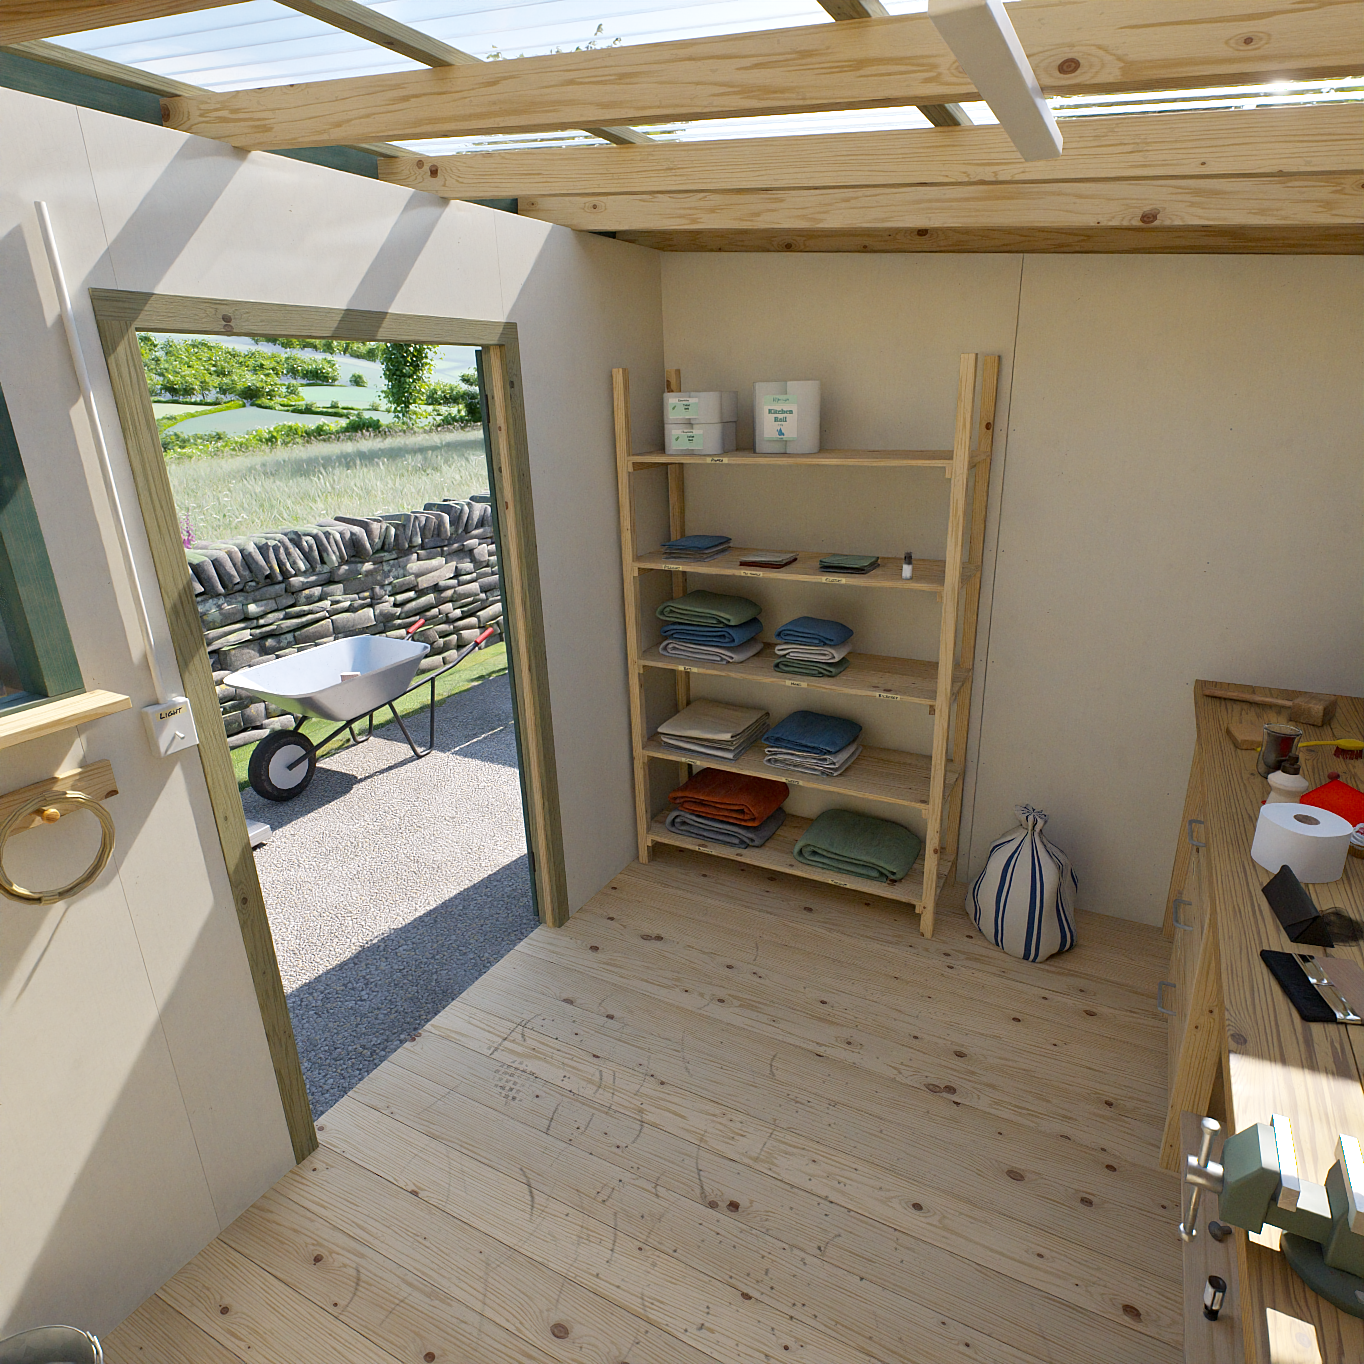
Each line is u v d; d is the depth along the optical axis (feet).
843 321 9.144
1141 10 3.122
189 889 5.752
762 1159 6.796
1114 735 9.128
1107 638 8.868
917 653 9.878
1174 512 8.241
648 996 8.665
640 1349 5.474
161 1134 5.803
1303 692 8.144
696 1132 7.061
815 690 10.642
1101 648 8.925
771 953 9.269
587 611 9.507
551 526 8.734
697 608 9.821
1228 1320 4.961
